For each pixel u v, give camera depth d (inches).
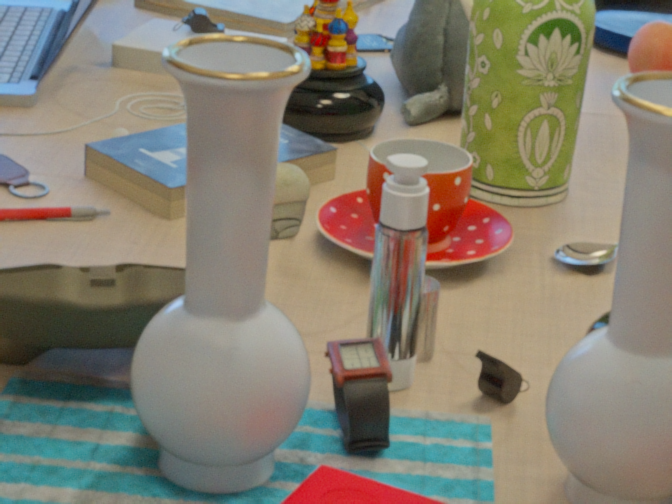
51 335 40.86
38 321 39.93
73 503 36.78
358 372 39.11
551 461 40.30
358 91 60.41
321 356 44.61
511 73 54.02
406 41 63.99
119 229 51.68
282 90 34.28
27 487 37.26
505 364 42.08
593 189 57.96
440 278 49.95
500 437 41.22
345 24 59.77
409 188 41.03
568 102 54.76
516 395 42.97
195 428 36.16
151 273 39.34
